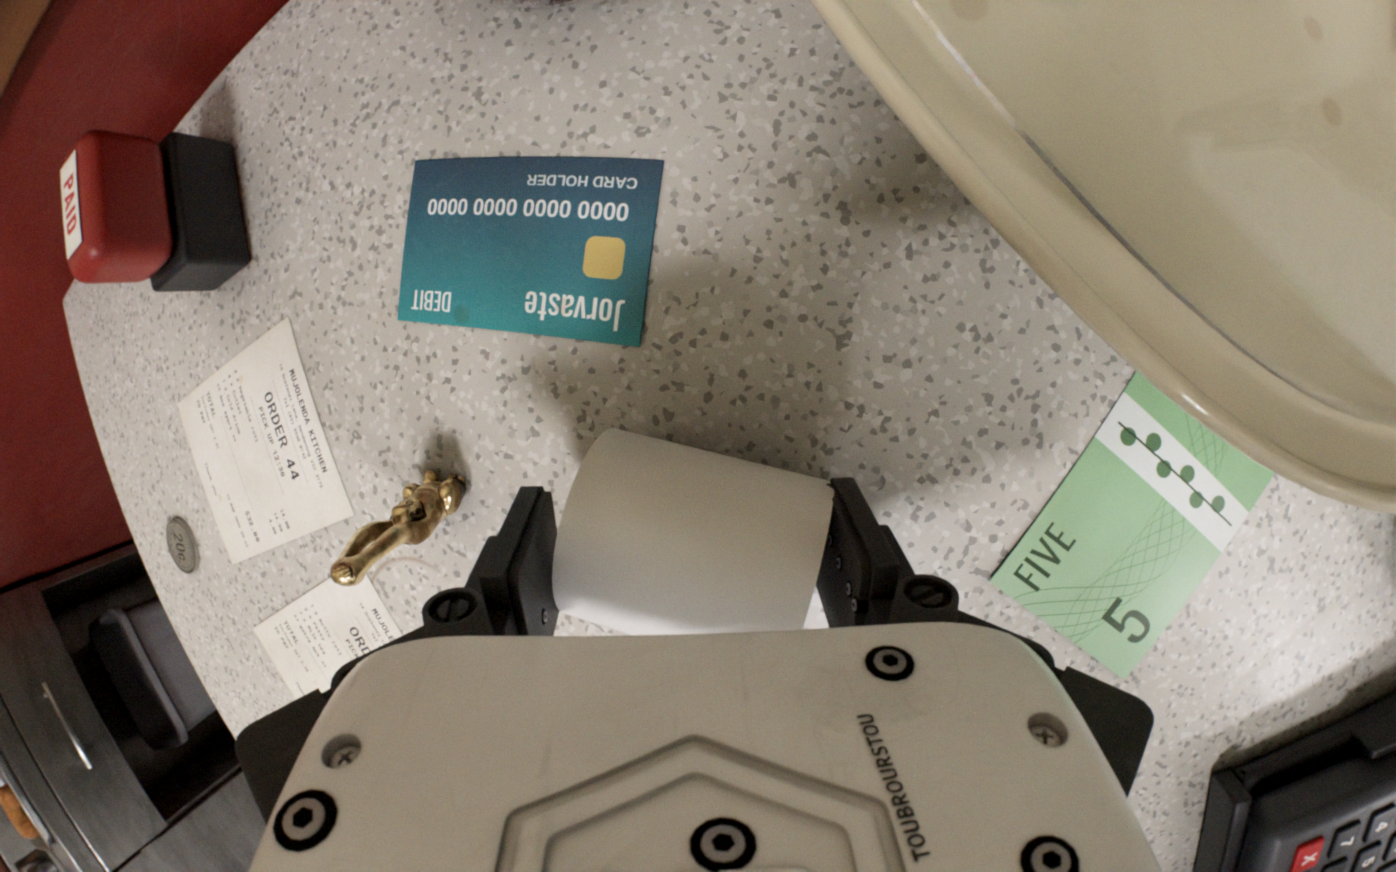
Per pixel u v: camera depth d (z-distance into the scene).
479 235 0.175
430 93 0.169
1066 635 0.163
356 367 0.195
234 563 0.230
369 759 0.058
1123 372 0.147
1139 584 0.156
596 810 0.053
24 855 0.632
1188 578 0.153
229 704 0.259
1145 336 0.074
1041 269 0.073
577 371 0.179
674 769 0.058
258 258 0.195
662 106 0.158
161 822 0.723
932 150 0.073
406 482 0.199
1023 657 0.072
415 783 0.055
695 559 0.130
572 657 0.074
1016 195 0.074
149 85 0.174
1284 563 0.144
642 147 0.161
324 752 0.059
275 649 0.235
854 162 0.151
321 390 0.200
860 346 0.161
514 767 0.058
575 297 0.173
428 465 0.196
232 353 0.207
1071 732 0.060
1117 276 0.075
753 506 0.134
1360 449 0.069
